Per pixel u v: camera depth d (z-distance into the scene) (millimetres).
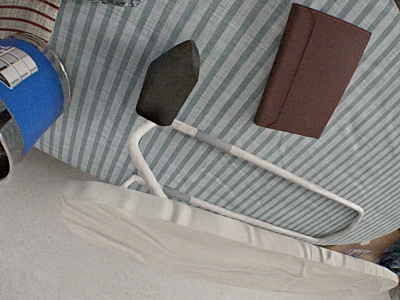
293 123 193
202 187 275
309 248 178
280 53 157
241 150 227
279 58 159
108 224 149
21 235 287
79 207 139
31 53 148
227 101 198
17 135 132
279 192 272
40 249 292
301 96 175
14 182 332
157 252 172
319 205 286
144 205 138
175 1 146
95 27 160
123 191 141
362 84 173
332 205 286
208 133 222
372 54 154
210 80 186
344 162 233
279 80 169
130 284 337
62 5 147
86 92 200
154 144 236
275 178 257
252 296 440
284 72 164
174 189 281
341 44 144
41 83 152
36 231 306
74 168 427
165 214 139
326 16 133
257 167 247
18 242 277
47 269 279
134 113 212
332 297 558
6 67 124
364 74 167
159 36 164
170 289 367
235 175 257
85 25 159
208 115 209
